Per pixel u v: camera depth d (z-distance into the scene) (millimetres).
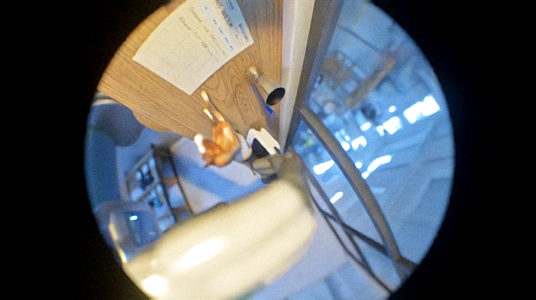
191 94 171
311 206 85
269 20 123
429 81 2019
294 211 62
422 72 2094
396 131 4663
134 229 292
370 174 4457
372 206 279
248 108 306
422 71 2073
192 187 1284
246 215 53
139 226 339
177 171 1343
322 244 1053
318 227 1102
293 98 334
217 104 230
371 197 286
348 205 3989
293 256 65
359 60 2139
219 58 145
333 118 3413
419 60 1773
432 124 2527
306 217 73
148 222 405
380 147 5777
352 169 310
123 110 473
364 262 576
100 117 361
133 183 1193
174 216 925
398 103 3824
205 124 258
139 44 63
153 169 1101
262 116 388
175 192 1282
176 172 1341
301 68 228
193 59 123
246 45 148
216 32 107
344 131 4614
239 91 234
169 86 133
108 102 358
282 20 130
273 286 964
